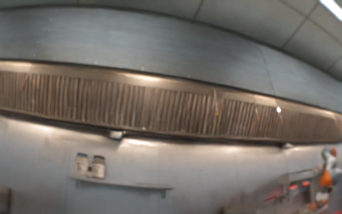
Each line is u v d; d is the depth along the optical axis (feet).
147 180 6.453
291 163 8.287
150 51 4.188
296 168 8.223
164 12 5.831
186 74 4.124
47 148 5.945
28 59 3.327
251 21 5.928
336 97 5.939
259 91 4.501
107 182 5.277
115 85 6.429
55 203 5.132
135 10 5.709
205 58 4.517
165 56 4.223
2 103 5.570
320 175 7.951
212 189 6.830
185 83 6.876
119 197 5.917
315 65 7.500
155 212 5.962
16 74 5.588
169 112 6.951
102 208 5.570
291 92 4.913
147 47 4.225
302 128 8.517
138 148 6.927
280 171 7.909
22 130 5.889
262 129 7.902
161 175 6.661
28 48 3.437
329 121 9.154
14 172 5.056
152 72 3.933
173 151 7.205
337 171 3.963
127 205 5.852
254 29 6.233
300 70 5.702
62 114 6.333
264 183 7.427
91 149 6.441
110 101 6.506
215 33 5.138
